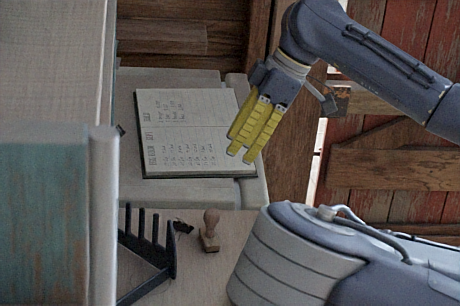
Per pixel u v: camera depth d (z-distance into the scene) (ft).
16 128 1.483
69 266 1.601
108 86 4.041
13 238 1.559
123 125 6.346
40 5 2.530
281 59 5.028
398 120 8.186
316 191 8.615
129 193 5.760
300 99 7.458
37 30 2.419
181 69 6.998
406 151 8.334
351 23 4.883
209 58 7.547
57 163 1.481
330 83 7.683
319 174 8.509
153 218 5.047
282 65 5.030
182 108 6.481
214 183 5.910
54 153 1.470
